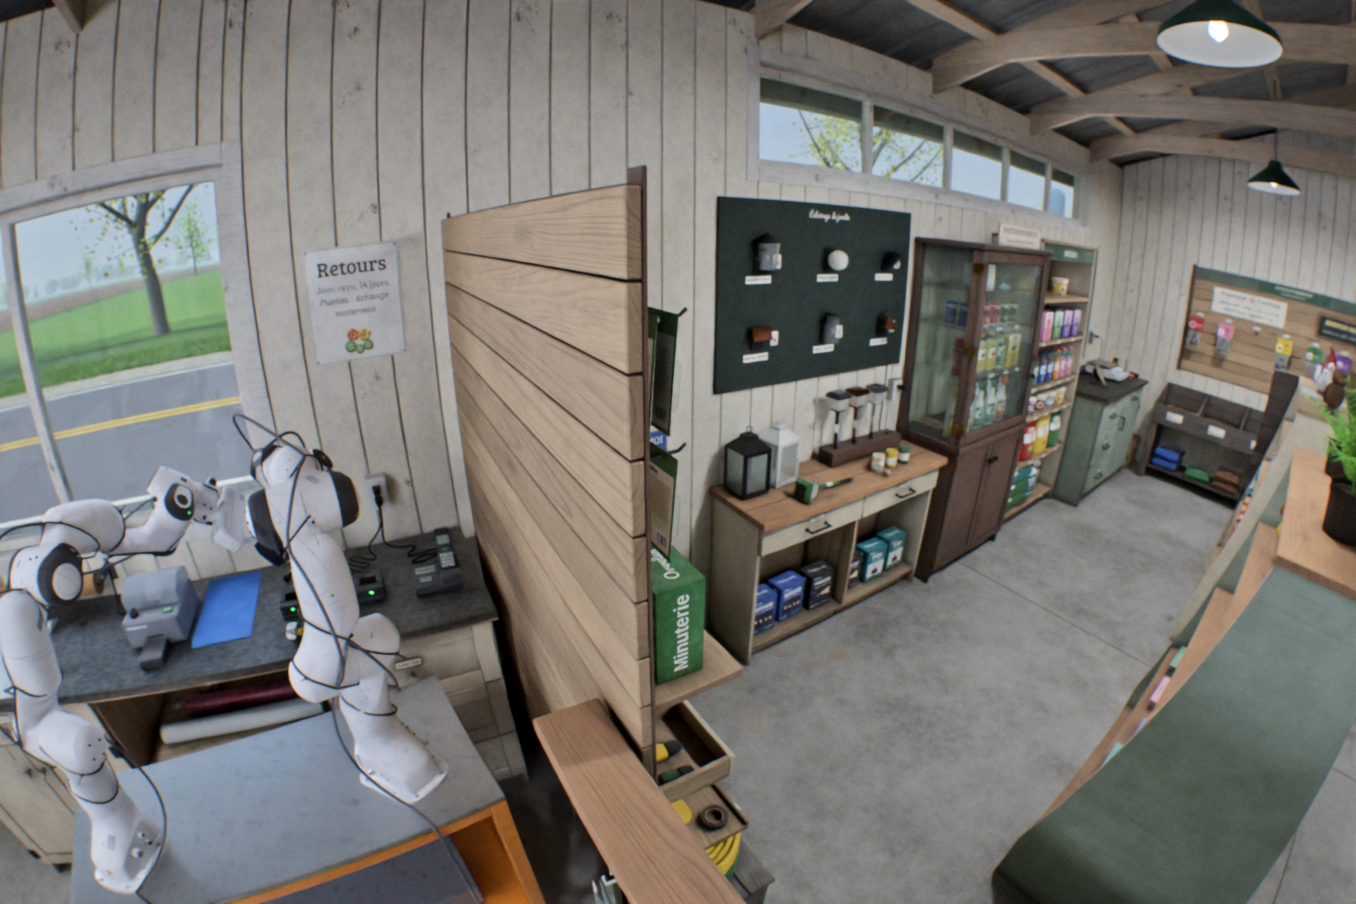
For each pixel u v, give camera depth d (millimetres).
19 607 545
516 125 1650
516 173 1702
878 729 2065
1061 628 2523
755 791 1818
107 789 619
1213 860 741
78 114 918
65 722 568
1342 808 968
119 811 630
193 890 627
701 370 2298
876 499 2562
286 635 1295
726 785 1849
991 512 3205
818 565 2733
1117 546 3202
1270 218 3009
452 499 1913
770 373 2467
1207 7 810
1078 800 1125
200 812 804
